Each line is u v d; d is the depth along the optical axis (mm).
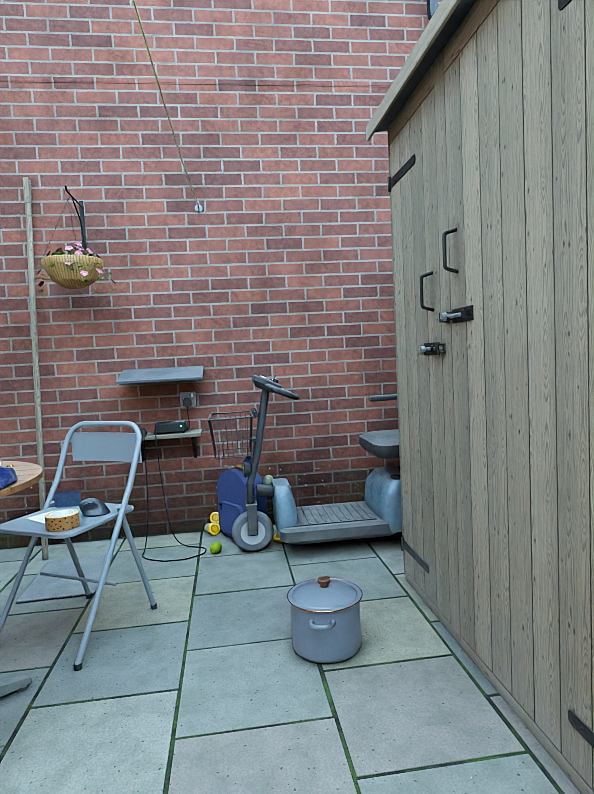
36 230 3003
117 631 2066
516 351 1369
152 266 3098
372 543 2878
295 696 1615
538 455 1299
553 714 1302
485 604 1628
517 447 1392
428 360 1968
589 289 1083
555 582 1260
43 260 2676
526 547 1378
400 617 2062
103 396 3110
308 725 1485
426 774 1293
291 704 1579
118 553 2924
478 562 1658
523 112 1279
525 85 1260
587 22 1042
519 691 1457
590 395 1099
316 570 2554
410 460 2234
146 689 1688
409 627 1984
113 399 3119
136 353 3119
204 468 3215
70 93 2978
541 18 1184
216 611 2189
